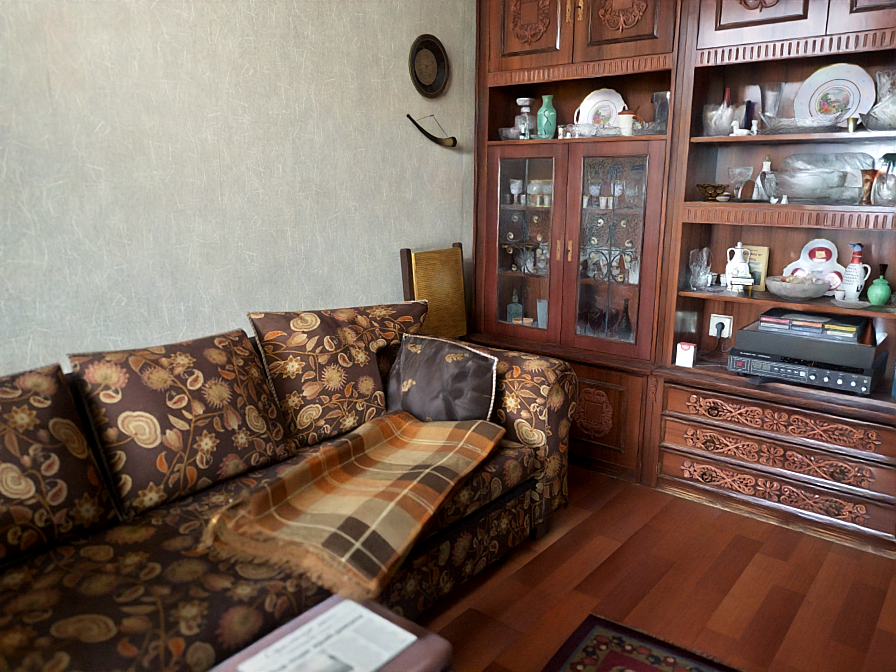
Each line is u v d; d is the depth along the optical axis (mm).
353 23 2775
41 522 1625
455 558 2119
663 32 2729
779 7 2461
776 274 2946
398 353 2603
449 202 3406
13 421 1655
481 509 2182
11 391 1705
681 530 2663
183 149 2291
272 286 2651
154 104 2194
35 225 1977
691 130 2743
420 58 3083
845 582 2323
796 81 2778
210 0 2291
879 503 2451
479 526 2202
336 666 1348
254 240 2558
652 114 3167
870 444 2441
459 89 3342
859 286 2621
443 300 3251
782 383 2673
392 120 3022
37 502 1622
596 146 2987
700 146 2844
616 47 2859
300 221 2710
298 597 1596
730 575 2359
